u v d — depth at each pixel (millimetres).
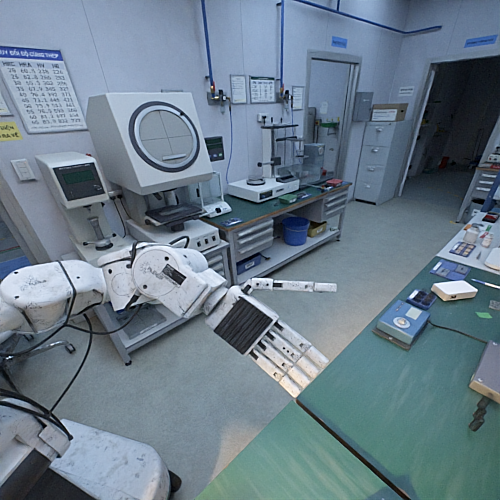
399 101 3939
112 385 1619
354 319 2034
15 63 1358
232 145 2449
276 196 2417
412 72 3688
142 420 1429
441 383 788
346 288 2378
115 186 1912
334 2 2598
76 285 547
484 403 704
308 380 351
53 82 1480
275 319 369
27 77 1406
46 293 507
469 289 1106
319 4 2488
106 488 843
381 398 755
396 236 3255
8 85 1372
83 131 1662
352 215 3917
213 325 385
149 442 1333
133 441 1023
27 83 1414
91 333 643
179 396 1540
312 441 649
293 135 2796
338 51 2898
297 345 361
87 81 1581
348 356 884
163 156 1405
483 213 1930
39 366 1763
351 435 674
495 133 3333
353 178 4228
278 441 652
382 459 627
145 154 1341
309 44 2593
